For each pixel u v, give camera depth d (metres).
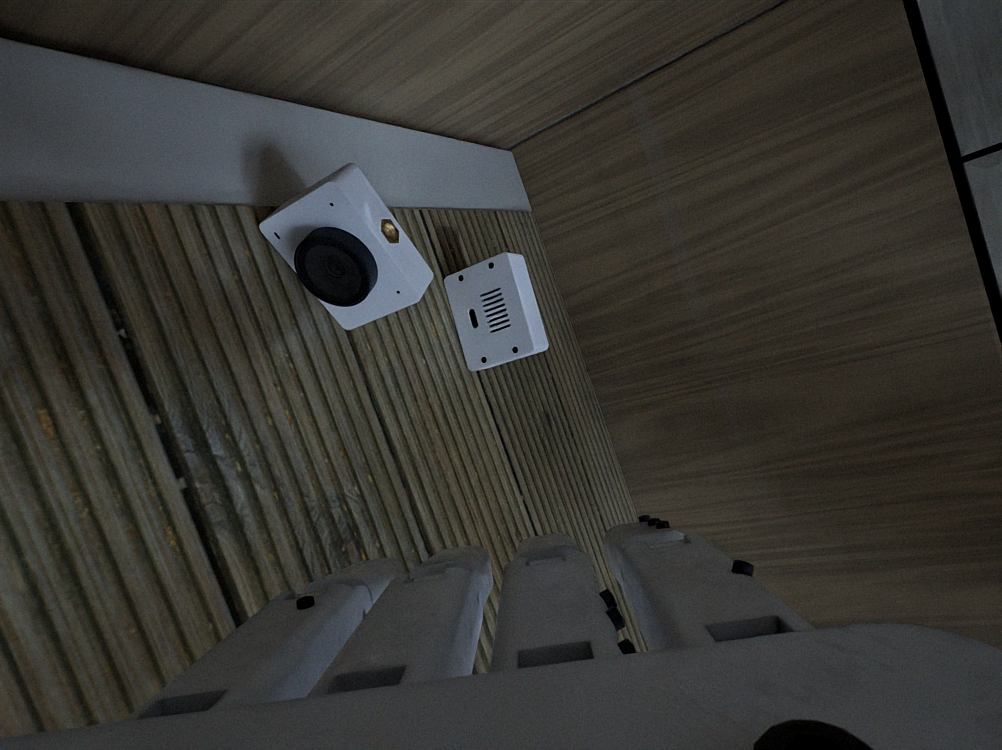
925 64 0.345
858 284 0.379
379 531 0.236
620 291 0.451
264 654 0.073
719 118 0.394
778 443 0.424
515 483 0.331
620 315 0.455
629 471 0.482
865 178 0.365
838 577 0.426
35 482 0.145
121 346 0.170
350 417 0.239
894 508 0.399
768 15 0.368
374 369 0.258
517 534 0.320
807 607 0.441
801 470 0.421
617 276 0.450
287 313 0.225
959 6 0.327
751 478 0.438
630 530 0.116
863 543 0.413
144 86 0.203
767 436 0.426
